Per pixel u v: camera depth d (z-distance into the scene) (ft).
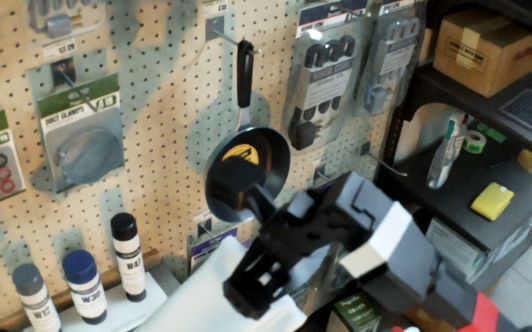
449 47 4.375
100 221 3.188
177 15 2.738
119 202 3.208
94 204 3.083
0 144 2.237
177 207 3.579
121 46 2.623
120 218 2.932
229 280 1.541
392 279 1.321
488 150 5.745
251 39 3.171
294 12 3.270
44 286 2.734
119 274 3.488
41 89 2.453
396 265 1.331
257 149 3.346
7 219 2.714
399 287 1.326
